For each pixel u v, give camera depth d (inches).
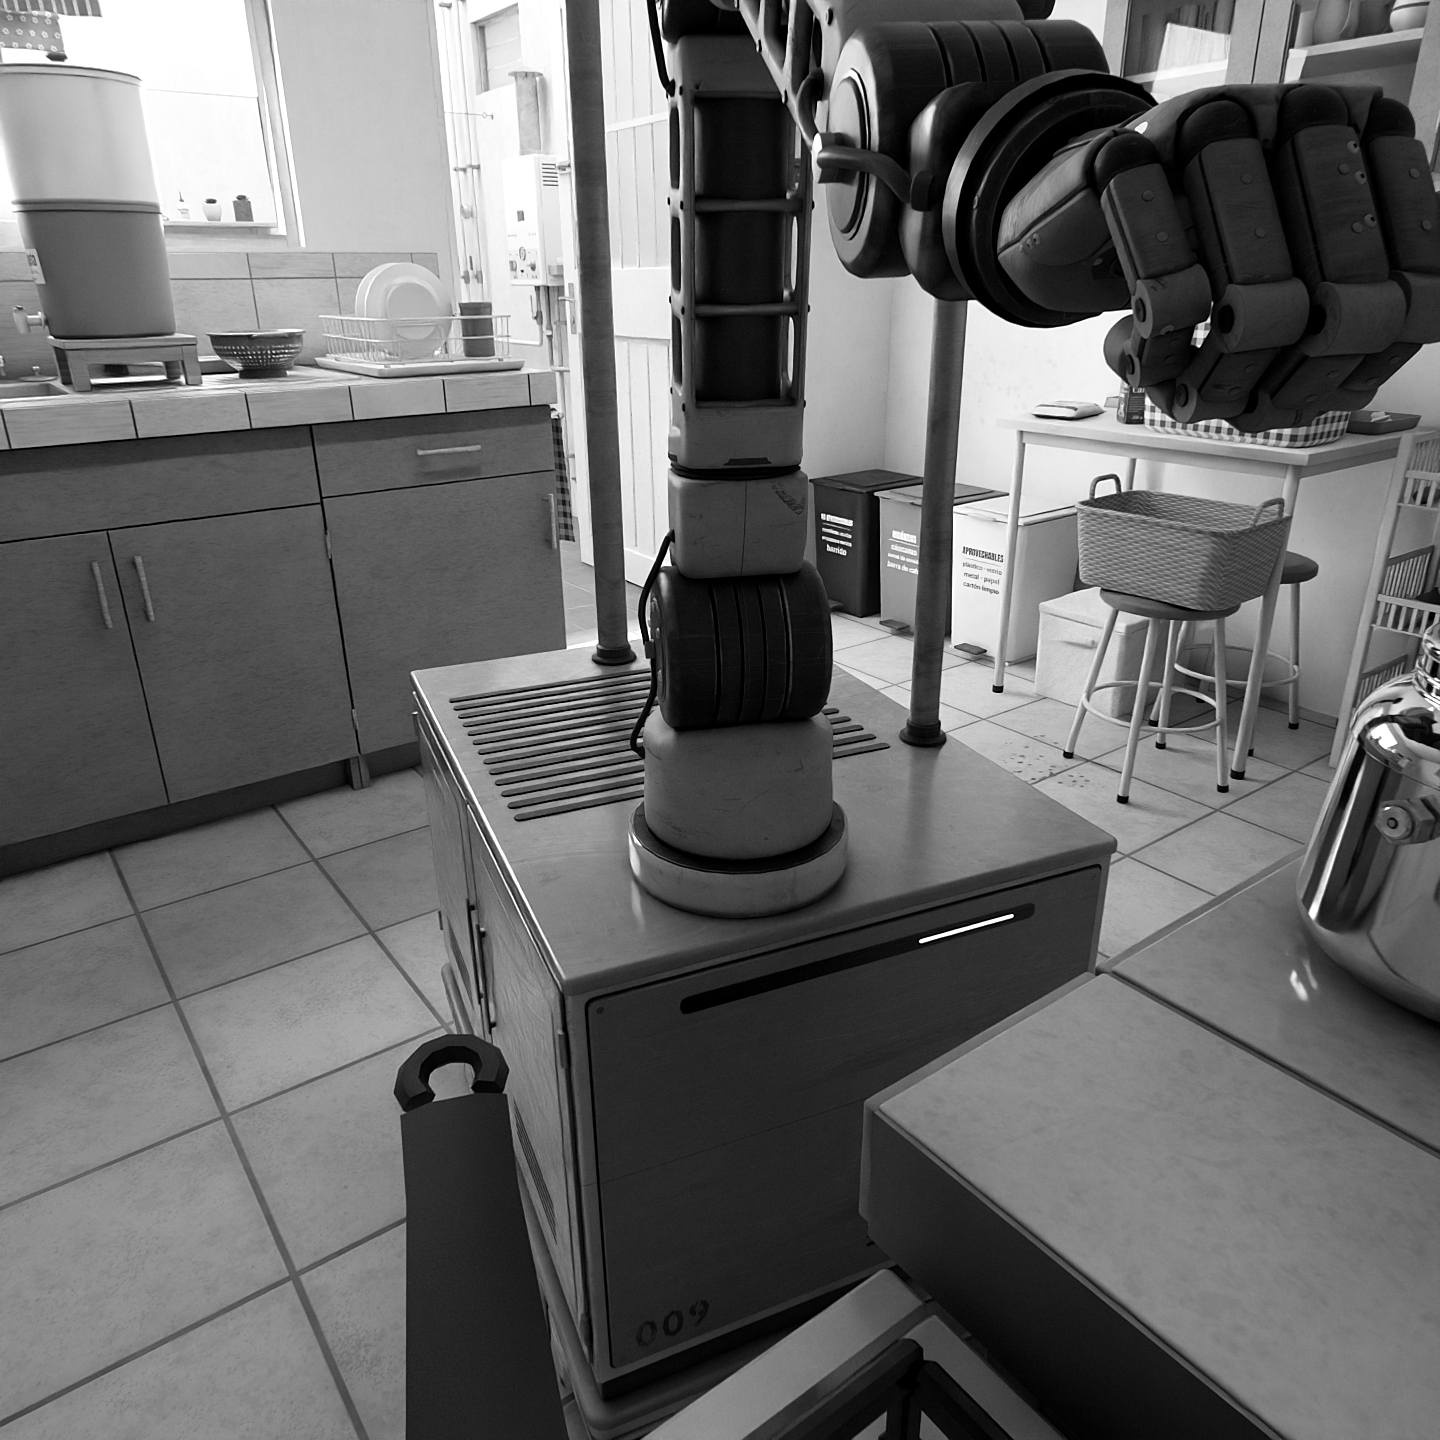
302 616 90.18
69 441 75.60
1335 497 107.05
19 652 78.79
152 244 82.01
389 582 93.75
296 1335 47.75
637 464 154.91
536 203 183.26
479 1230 8.59
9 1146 58.40
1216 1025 12.02
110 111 77.02
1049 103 11.05
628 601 154.76
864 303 144.96
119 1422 44.20
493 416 94.85
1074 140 10.71
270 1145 58.25
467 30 199.93
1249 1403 8.01
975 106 12.06
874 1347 9.86
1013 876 36.78
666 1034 33.12
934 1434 9.31
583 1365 39.44
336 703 94.18
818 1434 8.04
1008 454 137.84
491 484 96.64
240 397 81.21
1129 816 92.20
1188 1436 8.47
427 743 52.45
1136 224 8.42
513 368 96.89
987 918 36.99
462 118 209.33
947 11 15.00
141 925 78.30
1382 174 8.33
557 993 31.97
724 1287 38.16
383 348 95.91
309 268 103.12
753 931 33.25
